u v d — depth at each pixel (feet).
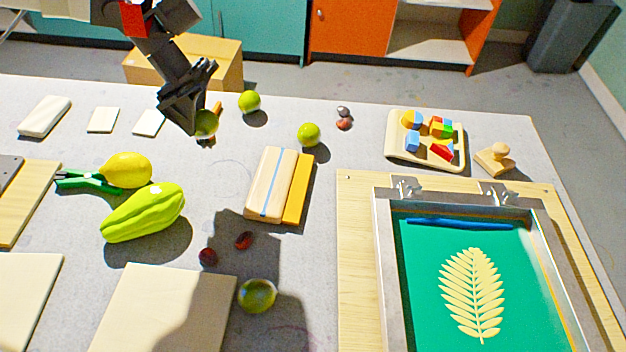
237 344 2.191
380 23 8.193
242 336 2.221
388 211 2.663
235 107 3.475
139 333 2.154
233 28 8.158
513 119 3.646
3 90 3.399
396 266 2.399
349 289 2.407
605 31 8.851
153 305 2.258
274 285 2.431
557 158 7.581
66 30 8.307
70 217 2.638
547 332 2.304
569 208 3.001
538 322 2.340
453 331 2.269
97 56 8.620
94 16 2.026
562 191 3.109
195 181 2.911
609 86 8.618
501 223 2.793
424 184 3.000
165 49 2.273
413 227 2.717
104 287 2.346
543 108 8.571
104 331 2.148
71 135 3.118
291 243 2.631
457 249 2.628
